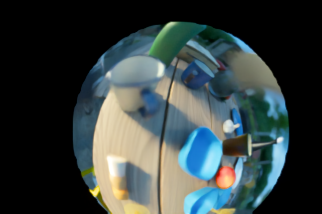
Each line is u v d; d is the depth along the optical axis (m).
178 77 0.206
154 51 0.105
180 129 0.173
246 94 3.392
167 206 0.114
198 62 0.173
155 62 0.087
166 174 0.137
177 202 0.129
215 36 7.161
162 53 0.114
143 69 0.101
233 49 1.001
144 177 0.113
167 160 0.144
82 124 0.292
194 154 0.174
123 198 0.057
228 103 0.384
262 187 8.287
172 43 0.084
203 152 0.190
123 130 0.111
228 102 0.389
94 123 0.456
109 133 0.094
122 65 0.060
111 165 0.065
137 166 0.112
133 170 0.106
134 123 0.124
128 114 0.120
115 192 0.053
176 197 0.133
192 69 0.157
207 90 0.282
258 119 18.643
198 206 0.143
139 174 0.110
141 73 0.110
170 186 0.134
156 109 0.087
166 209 0.110
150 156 0.129
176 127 0.169
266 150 15.977
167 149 0.149
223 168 0.196
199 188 0.170
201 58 0.226
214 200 0.140
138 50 0.436
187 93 0.209
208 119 0.234
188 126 0.186
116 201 0.057
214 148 0.187
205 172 0.161
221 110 0.300
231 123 0.240
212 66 0.258
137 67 0.091
